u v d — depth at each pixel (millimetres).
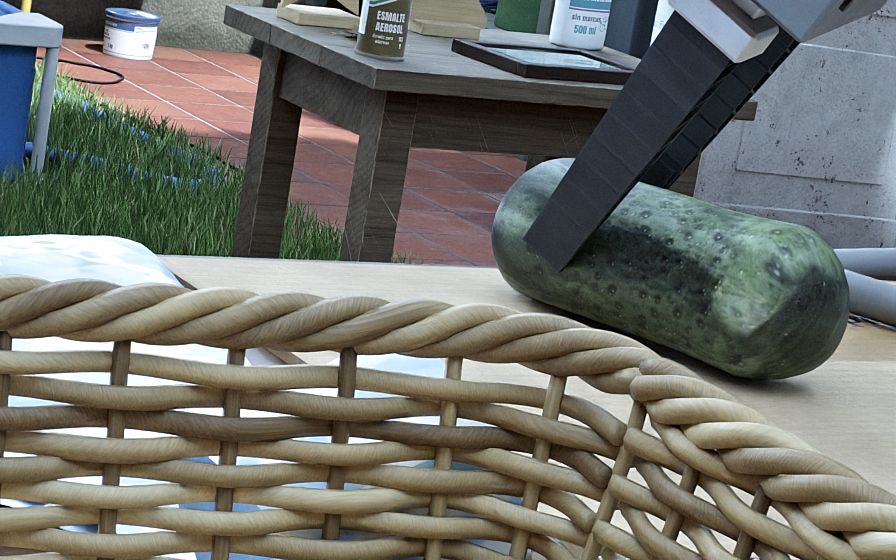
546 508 629
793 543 401
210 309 437
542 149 2818
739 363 781
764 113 4977
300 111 2932
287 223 4469
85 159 4631
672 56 773
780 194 5049
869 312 920
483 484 465
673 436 434
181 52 6434
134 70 6007
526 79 2731
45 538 430
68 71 5823
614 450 456
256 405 447
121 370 433
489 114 2766
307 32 2802
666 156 868
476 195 5159
